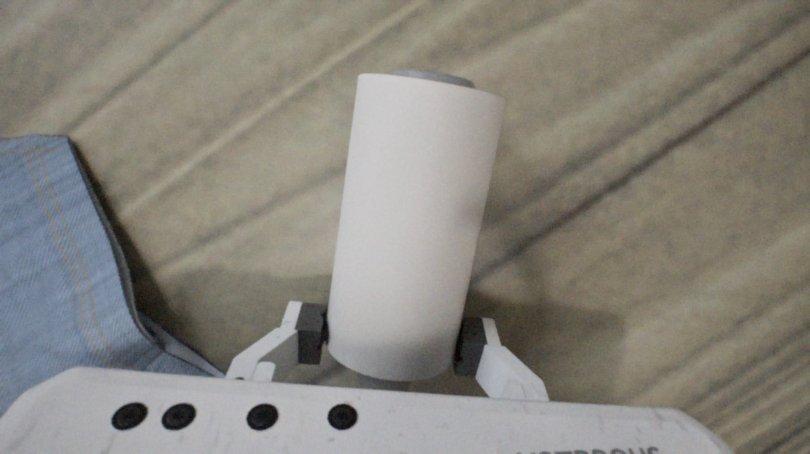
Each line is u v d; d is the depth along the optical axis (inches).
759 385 8.26
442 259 5.60
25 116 7.28
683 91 7.54
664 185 7.73
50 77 7.21
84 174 7.23
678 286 7.97
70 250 7.09
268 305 7.79
